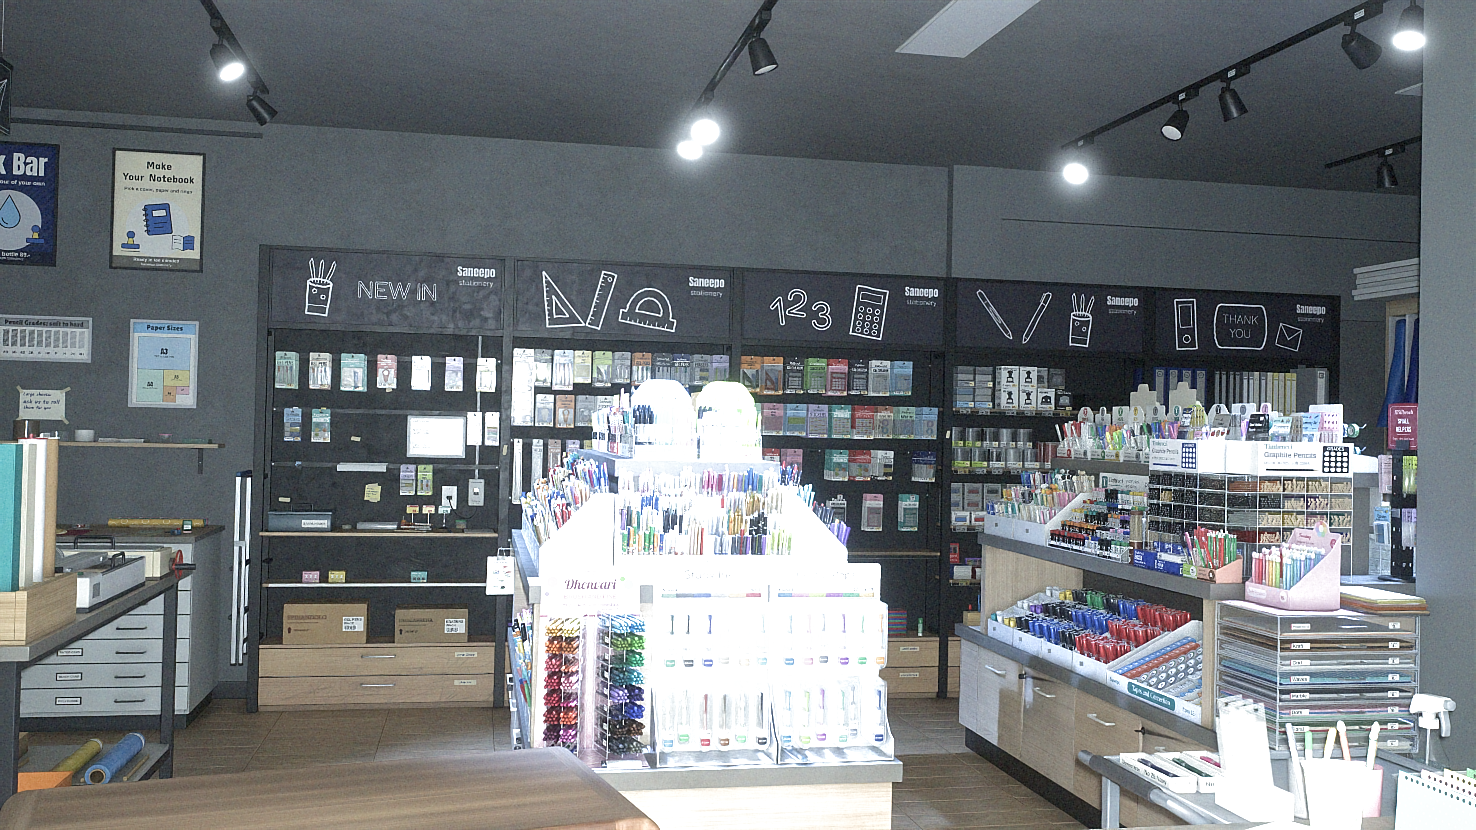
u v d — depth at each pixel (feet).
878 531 23.760
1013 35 16.269
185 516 21.718
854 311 22.912
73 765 13.973
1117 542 15.014
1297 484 13.190
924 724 21.062
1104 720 15.200
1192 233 25.375
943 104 19.773
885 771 11.367
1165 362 25.233
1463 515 11.793
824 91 19.168
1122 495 16.194
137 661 19.316
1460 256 11.908
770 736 11.471
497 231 22.797
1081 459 17.773
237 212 21.935
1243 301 24.437
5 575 10.198
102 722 19.423
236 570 20.674
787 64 17.790
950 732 20.540
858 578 11.935
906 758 18.847
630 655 11.294
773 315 22.617
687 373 23.083
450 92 19.712
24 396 21.240
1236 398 24.441
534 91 19.542
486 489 22.360
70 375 21.387
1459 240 11.926
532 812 7.598
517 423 21.865
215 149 21.876
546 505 14.437
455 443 22.245
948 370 23.229
